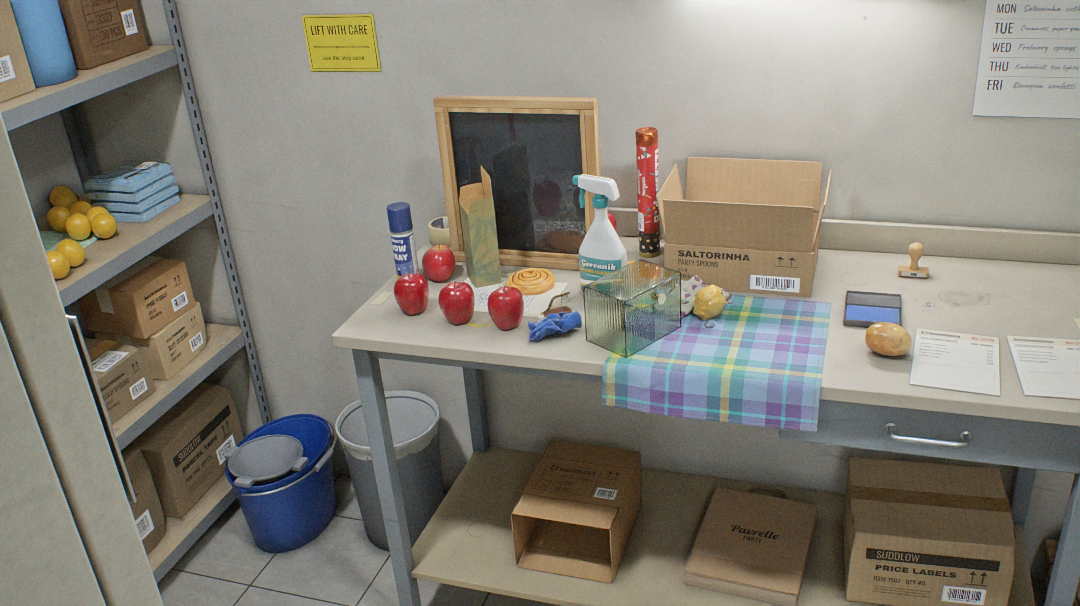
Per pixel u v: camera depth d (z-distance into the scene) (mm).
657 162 2147
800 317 1931
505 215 2246
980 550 2005
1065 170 1991
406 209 2098
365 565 2693
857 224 2165
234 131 2611
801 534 2297
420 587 2600
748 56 2092
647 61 2168
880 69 2018
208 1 2453
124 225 2552
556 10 2180
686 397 1790
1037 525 2386
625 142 2272
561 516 2230
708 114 2179
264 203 2690
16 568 229
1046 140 1976
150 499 2631
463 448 2870
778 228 1949
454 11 2258
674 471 2664
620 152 2288
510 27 2232
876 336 1750
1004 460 1700
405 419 2818
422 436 2579
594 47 2191
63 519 243
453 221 2271
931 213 2121
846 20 1995
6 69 2082
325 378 2918
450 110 2142
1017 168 2020
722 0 2056
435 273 2176
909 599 2108
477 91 2332
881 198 2141
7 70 2085
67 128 2735
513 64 2272
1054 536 2385
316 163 2574
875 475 2228
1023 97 1951
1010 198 2052
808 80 2075
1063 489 2319
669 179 2127
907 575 2079
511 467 2692
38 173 2655
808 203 2151
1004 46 1920
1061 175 1998
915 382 1687
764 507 2395
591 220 2156
